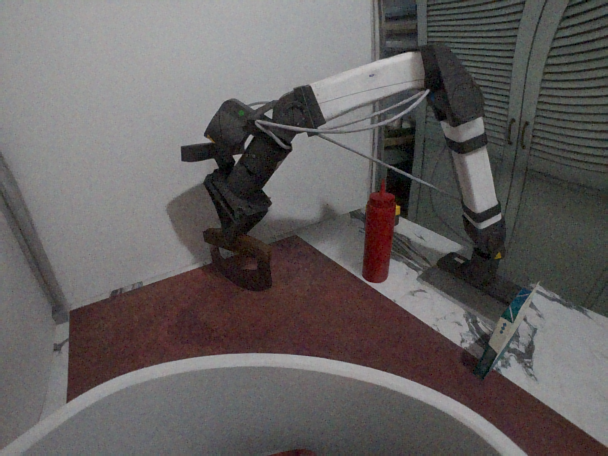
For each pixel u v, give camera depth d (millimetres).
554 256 1142
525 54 1005
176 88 535
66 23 383
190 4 474
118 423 142
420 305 555
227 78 585
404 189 2496
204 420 175
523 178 1197
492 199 485
